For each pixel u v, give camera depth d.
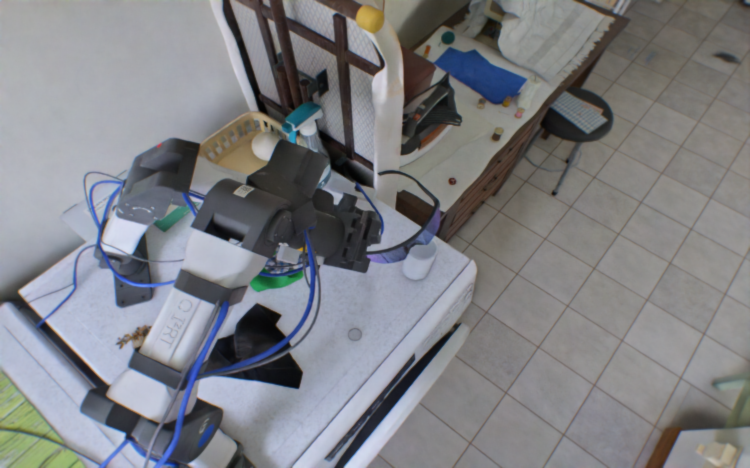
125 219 0.703
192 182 0.615
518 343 1.860
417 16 1.742
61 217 1.040
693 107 2.537
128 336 0.886
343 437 0.833
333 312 0.921
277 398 0.838
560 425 1.707
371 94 0.851
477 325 1.895
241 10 0.918
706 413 1.735
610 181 2.274
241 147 1.127
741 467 1.262
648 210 2.192
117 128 1.020
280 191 0.457
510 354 1.837
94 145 1.002
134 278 0.941
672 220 2.165
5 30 0.737
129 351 0.877
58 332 0.896
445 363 0.988
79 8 0.801
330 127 1.069
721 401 1.757
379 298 0.938
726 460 1.302
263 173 0.470
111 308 0.919
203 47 1.061
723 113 2.517
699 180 2.285
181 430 0.399
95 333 0.893
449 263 0.981
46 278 0.944
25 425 0.803
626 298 1.964
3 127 0.830
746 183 2.280
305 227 0.473
